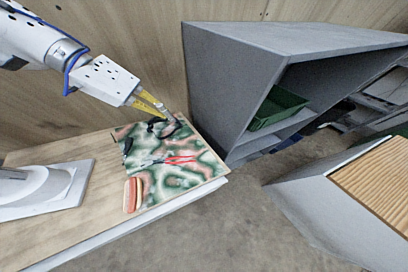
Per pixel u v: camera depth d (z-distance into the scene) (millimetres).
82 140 508
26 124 407
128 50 359
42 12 249
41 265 303
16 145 451
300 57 195
